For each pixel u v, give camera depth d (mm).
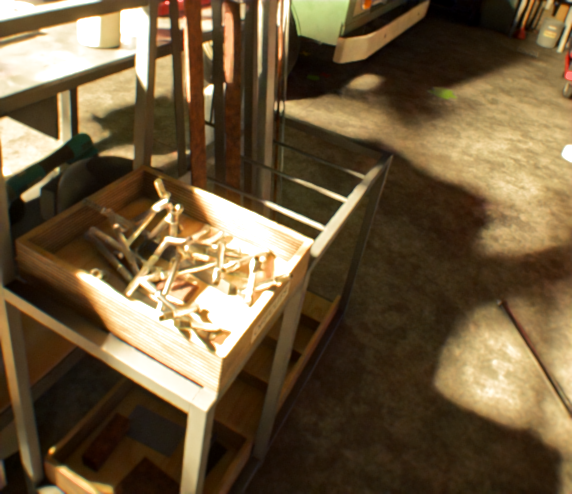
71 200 1275
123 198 985
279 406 1338
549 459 1399
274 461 1276
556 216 2552
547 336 1820
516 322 1809
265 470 1253
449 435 1420
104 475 1117
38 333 1185
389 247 2096
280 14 1318
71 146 1664
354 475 1279
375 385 1522
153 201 1033
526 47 5483
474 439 1421
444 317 1813
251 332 753
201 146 1116
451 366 1632
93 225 932
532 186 2780
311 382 1492
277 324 1576
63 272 762
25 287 809
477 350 1709
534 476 1349
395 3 3363
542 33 5640
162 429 1235
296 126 1503
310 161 2585
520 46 5473
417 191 2519
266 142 1330
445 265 2063
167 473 1149
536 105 3931
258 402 1344
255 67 1213
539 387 1616
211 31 1170
